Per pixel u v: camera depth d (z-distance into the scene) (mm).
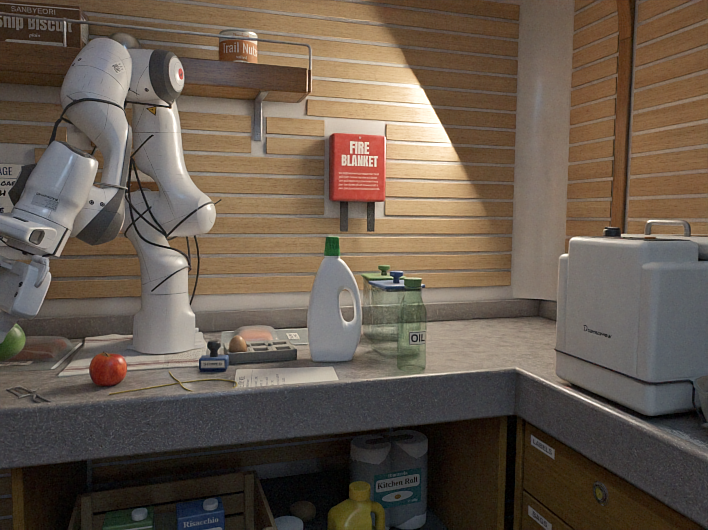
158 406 948
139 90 1197
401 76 1731
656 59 1454
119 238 1532
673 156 1407
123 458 1580
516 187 1882
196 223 1326
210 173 1592
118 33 1415
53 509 1152
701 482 738
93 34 1476
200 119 1570
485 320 1844
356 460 1391
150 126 1283
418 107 1755
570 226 1784
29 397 1026
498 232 1871
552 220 1859
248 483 1363
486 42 1805
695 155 1347
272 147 1633
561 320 1124
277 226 1655
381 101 1723
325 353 1292
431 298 1823
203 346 1410
